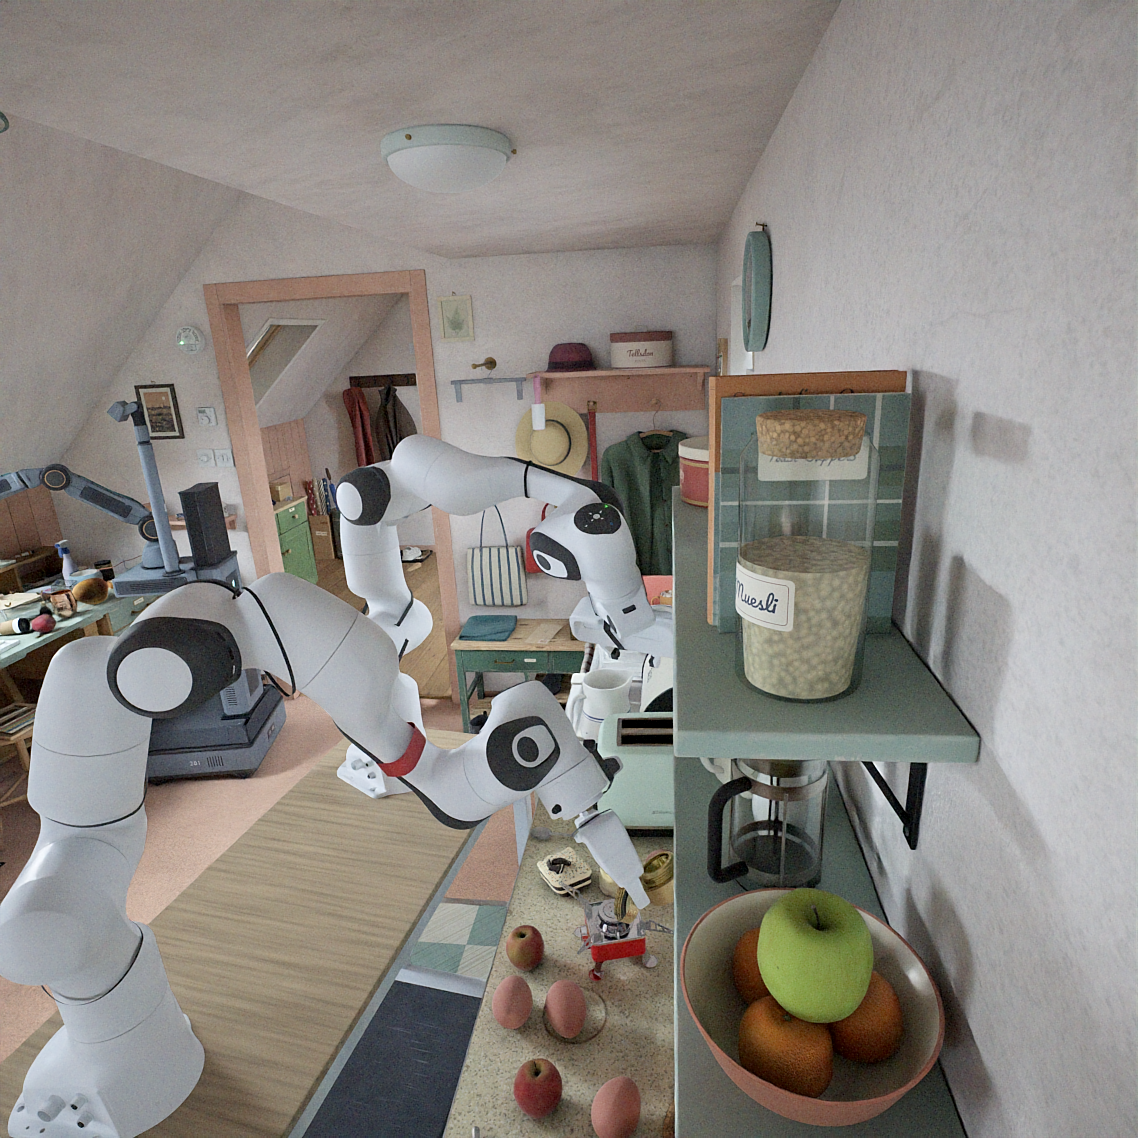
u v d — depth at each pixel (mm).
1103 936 326
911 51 574
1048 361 371
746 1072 450
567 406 3254
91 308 2951
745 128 1304
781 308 1268
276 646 751
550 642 3307
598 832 867
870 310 703
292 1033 988
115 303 3050
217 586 826
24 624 2893
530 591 3581
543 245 2834
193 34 812
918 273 565
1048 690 373
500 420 3332
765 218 1464
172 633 688
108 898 777
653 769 1348
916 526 576
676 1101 507
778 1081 467
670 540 3334
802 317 1067
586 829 900
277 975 1082
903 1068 491
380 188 1662
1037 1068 385
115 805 776
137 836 863
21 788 3213
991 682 441
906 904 603
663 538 3349
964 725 467
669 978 1095
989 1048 444
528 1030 1022
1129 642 306
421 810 1457
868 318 710
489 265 3124
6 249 2378
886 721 476
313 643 758
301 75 951
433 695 3909
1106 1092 323
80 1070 845
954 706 491
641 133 1309
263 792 3113
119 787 773
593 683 1712
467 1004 1785
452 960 2218
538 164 1508
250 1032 992
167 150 1263
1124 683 310
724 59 966
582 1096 928
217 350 3368
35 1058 966
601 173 1619
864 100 714
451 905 2439
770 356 1415
